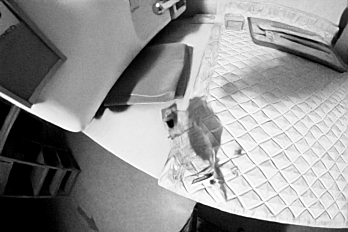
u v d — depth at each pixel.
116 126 0.181
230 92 0.159
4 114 1.931
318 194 0.064
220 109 0.150
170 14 0.236
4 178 0.350
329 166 0.071
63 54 0.070
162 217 0.772
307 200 0.068
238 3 0.233
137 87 0.182
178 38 0.272
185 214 0.752
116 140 0.169
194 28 0.287
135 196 0.900
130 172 1.020
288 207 0.074
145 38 0.184
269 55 0.176
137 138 0.162
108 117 0.196
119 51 0.135
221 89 0.165
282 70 0.154
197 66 0.202
